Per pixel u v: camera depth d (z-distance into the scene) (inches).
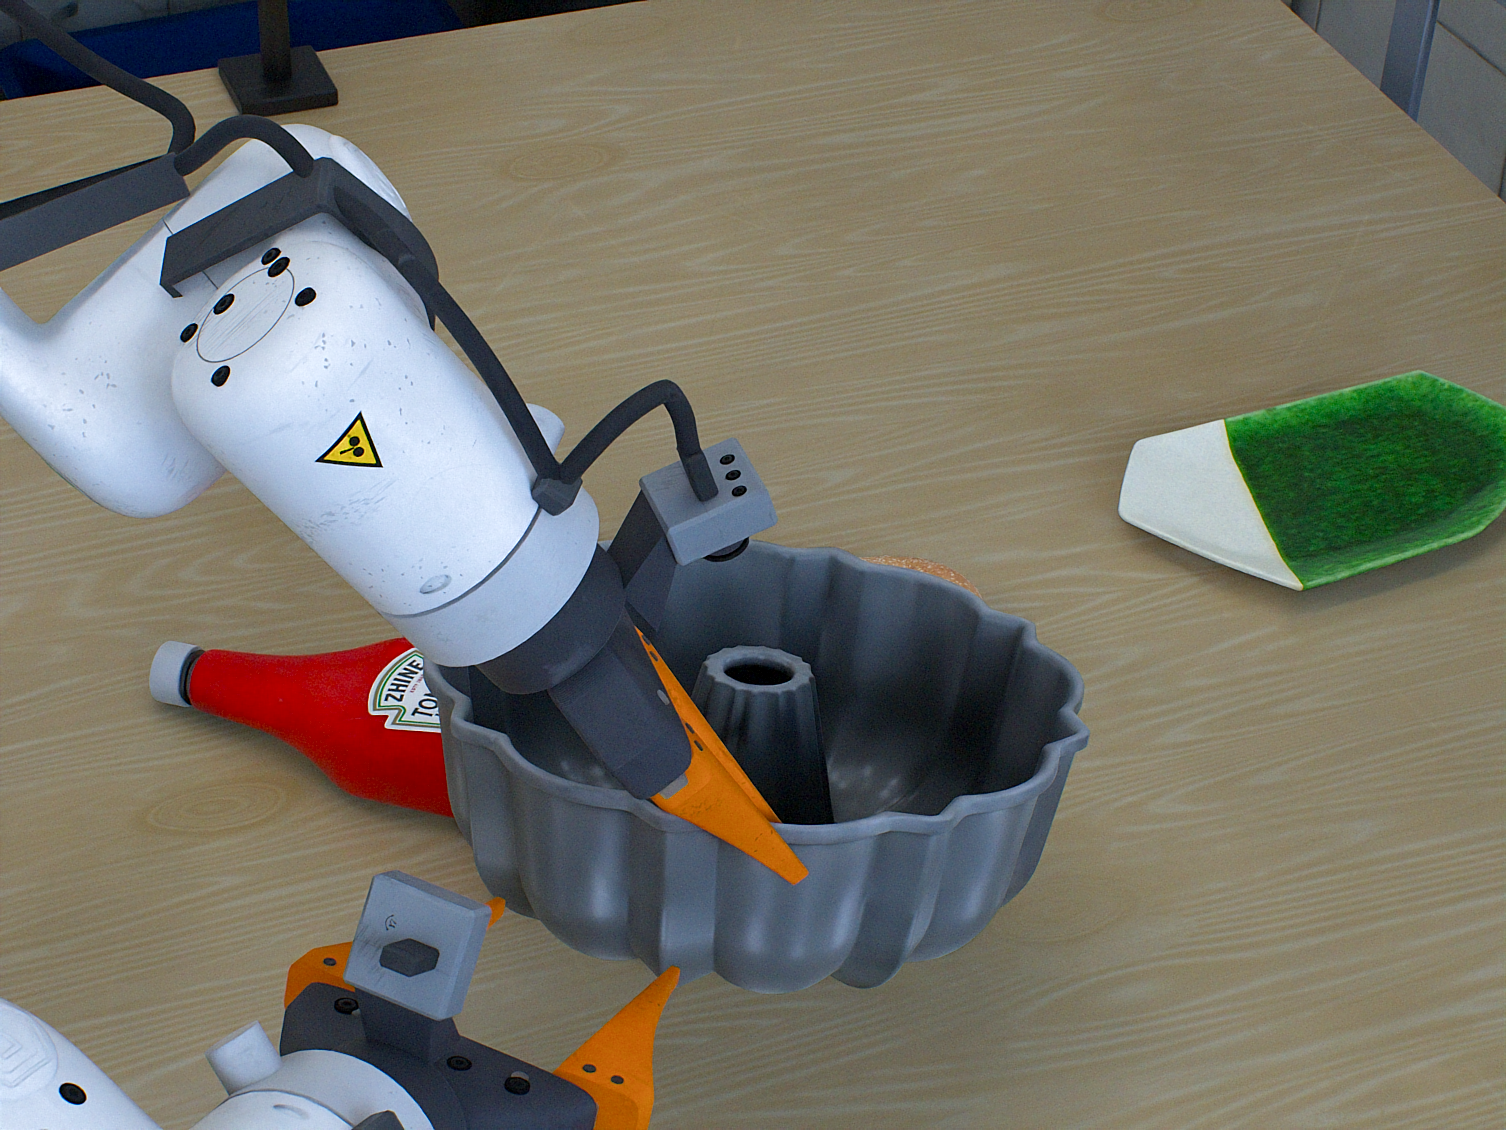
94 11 119.22
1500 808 54.70
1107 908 52.32
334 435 35.44
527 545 37.33
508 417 36.71
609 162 71.37
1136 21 77.82
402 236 37.49
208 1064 48.79
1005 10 78.04
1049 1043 49.80
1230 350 66.05
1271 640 58.24
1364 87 75.51
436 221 69.05
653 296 66.92
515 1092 37.96
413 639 38.24
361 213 36.48
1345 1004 50.73
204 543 59.43
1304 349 66.19
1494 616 59.06
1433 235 70.10
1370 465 62.07
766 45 76.12
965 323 66.52
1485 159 105.59
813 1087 48.86
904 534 60.46
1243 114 74.23
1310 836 53.94
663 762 38.76
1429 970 51.42
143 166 38.05
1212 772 55.19
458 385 36.64
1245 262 68.90
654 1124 48.13
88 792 53.71
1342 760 55.57
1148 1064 49.51
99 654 56.68
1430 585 59.76
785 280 67.62
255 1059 35.97
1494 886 53.10
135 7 119.86
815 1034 49.77
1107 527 60.88
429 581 37.13
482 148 71.67
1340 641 58.29
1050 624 58.38
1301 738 56.02
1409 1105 49.01
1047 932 51.81
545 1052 49.25
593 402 63.66
